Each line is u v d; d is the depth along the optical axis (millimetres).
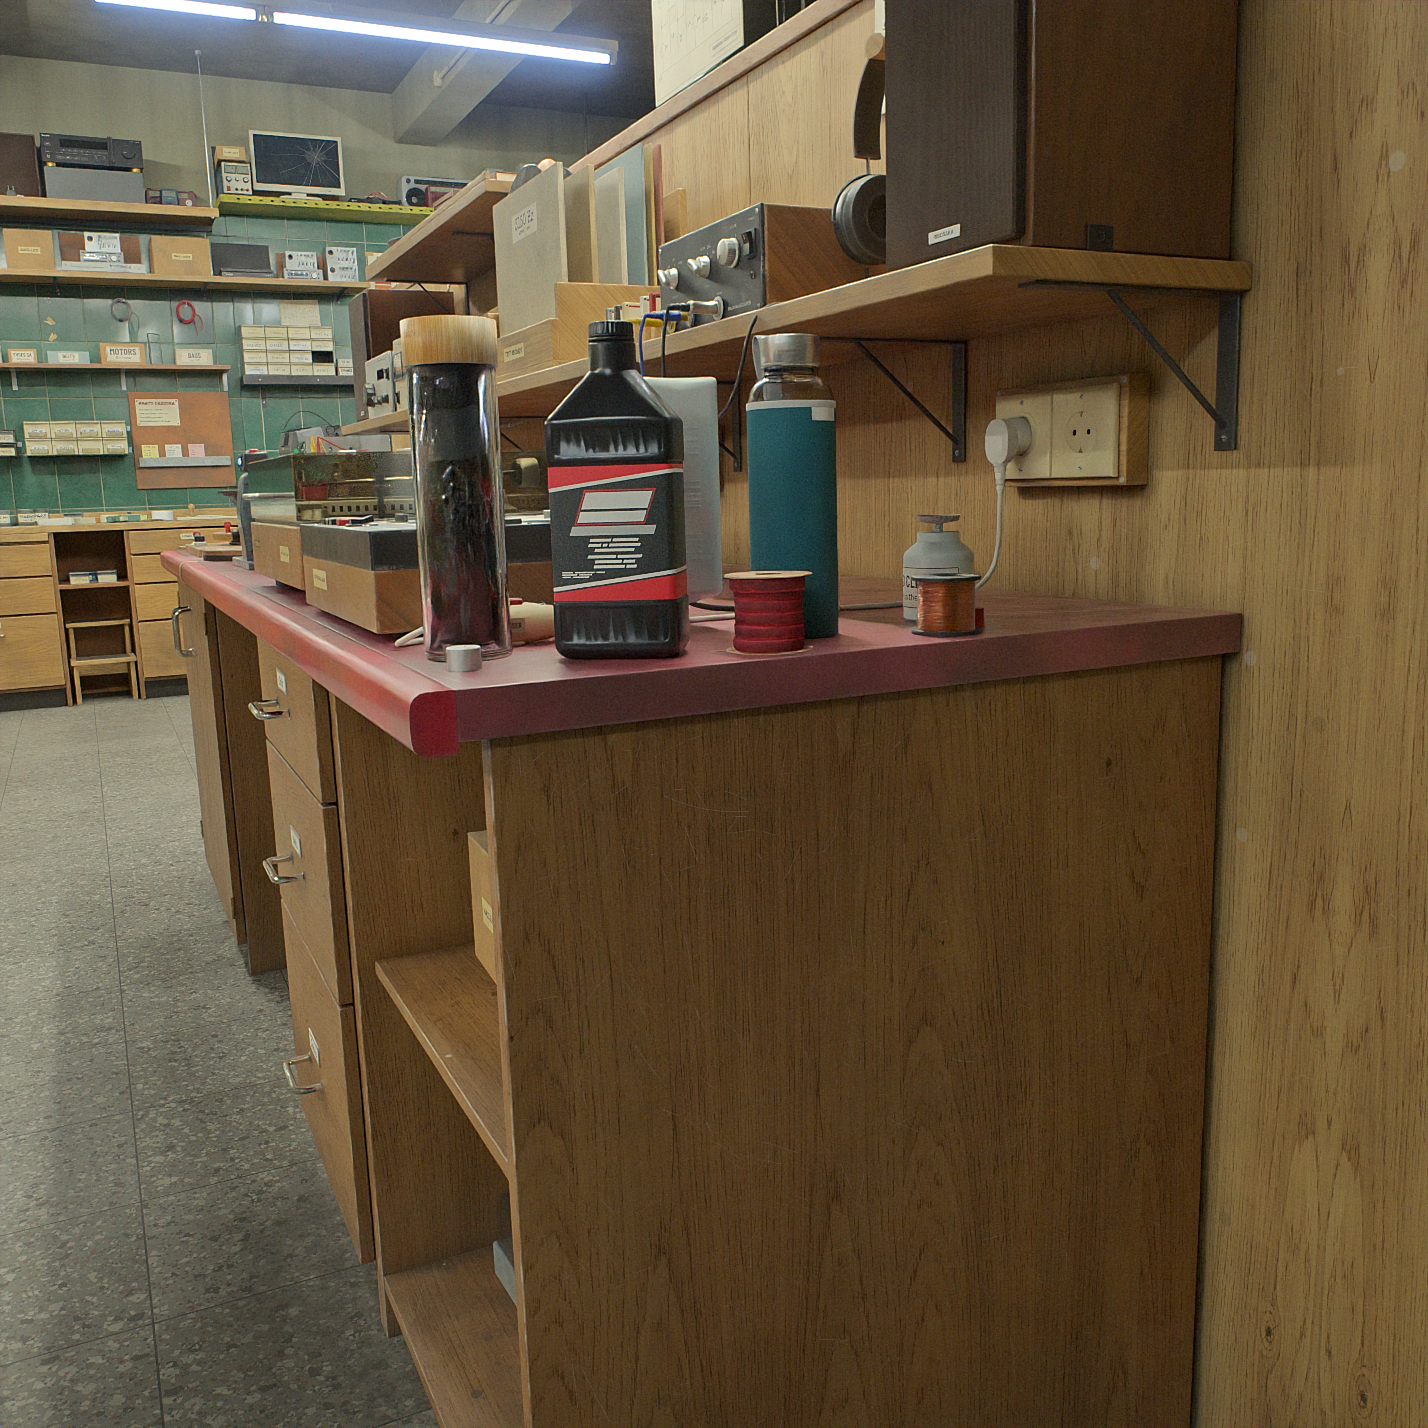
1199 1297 1232
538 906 860
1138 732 1081
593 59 4636
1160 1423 1223
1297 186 1011
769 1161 974
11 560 5901
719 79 1827
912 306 1105
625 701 856
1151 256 1007
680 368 1636
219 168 6313
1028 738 1029
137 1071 2189
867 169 1282
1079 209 983
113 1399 1388
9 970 2680
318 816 1412
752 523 1010
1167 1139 1169
